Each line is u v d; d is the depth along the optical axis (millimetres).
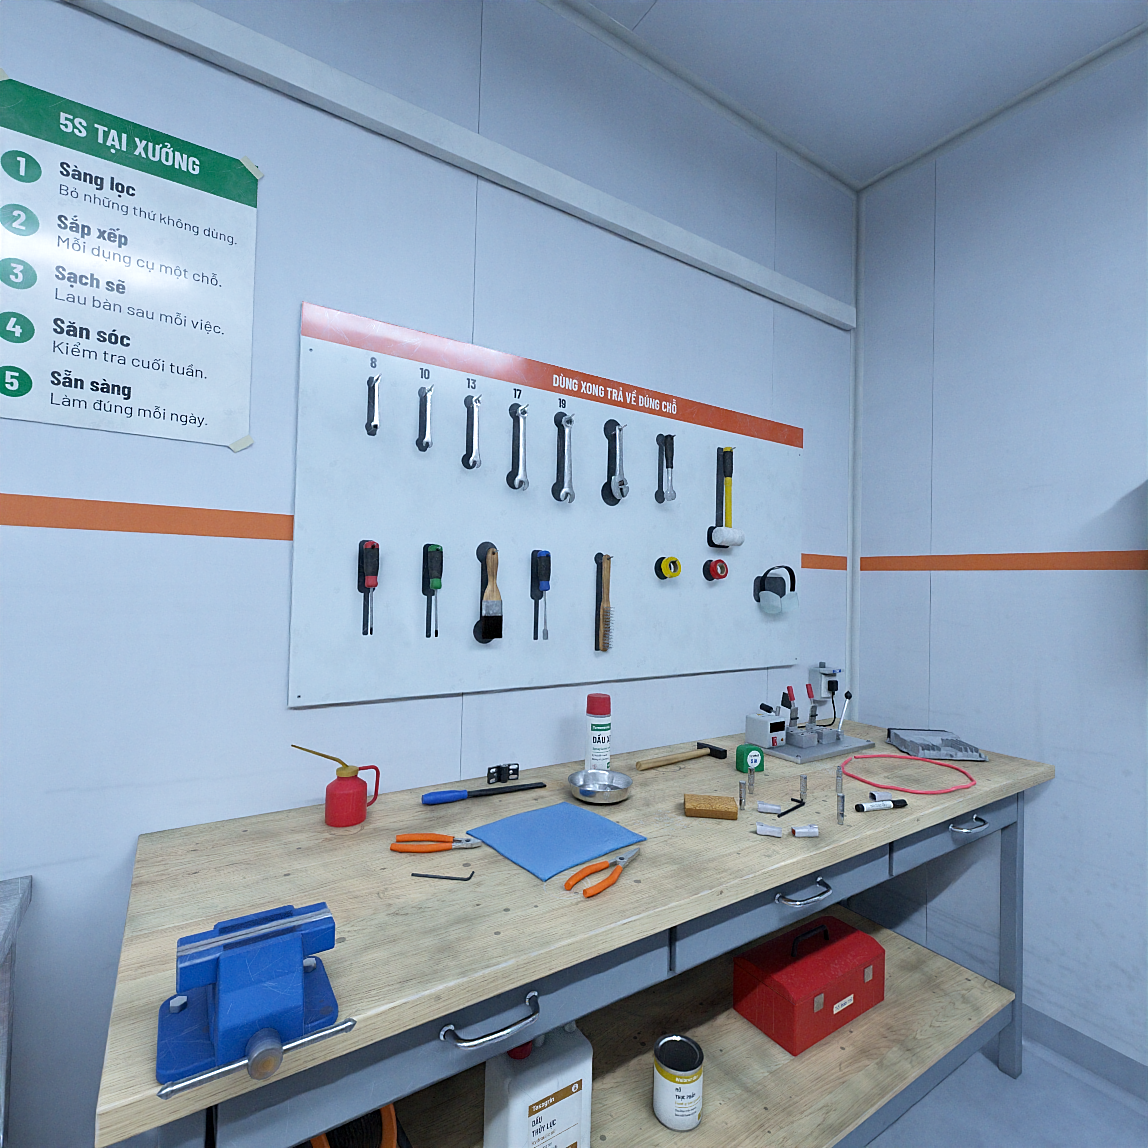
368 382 1357
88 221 1101
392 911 895
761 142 2118
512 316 1579
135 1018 668
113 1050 623
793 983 1518
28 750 1056
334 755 1333
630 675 1762
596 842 1142
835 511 2345
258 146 1256
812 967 1579
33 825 1059
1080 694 1784
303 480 1282
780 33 1744
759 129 2109
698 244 1893
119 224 1126
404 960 781
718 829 1227
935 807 1383
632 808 1330
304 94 1282
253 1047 558
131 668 1136
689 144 1928
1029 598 1899
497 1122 1135
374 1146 1104
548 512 1612
